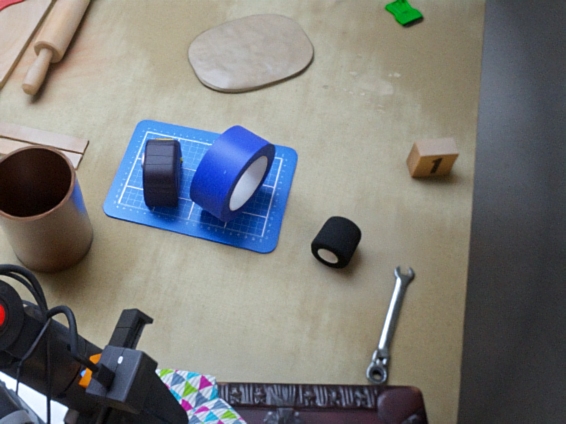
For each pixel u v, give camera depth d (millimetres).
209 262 842
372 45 1021
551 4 2082
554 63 1949
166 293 824
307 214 866
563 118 1836
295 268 824
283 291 809
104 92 1025
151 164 832
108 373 485
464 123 921
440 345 752
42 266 839
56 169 830
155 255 855
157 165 830
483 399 1445
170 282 832
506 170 1762
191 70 1032
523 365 1476
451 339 755
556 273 1588
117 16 1119
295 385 682
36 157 815
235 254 844
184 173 919
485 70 1961
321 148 922
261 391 682
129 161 941
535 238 1644
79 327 811
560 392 1437
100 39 1092
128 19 1112
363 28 1043
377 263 817
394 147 911
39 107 1021
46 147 796
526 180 1739
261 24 1060
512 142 1809
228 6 1104
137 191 911
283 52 1021
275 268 827
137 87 1023
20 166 822
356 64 1003
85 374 522
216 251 849
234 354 771
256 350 771
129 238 874
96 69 1054
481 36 1008
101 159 952
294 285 812
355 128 936
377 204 863
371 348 758
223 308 805
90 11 1134
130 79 1034
